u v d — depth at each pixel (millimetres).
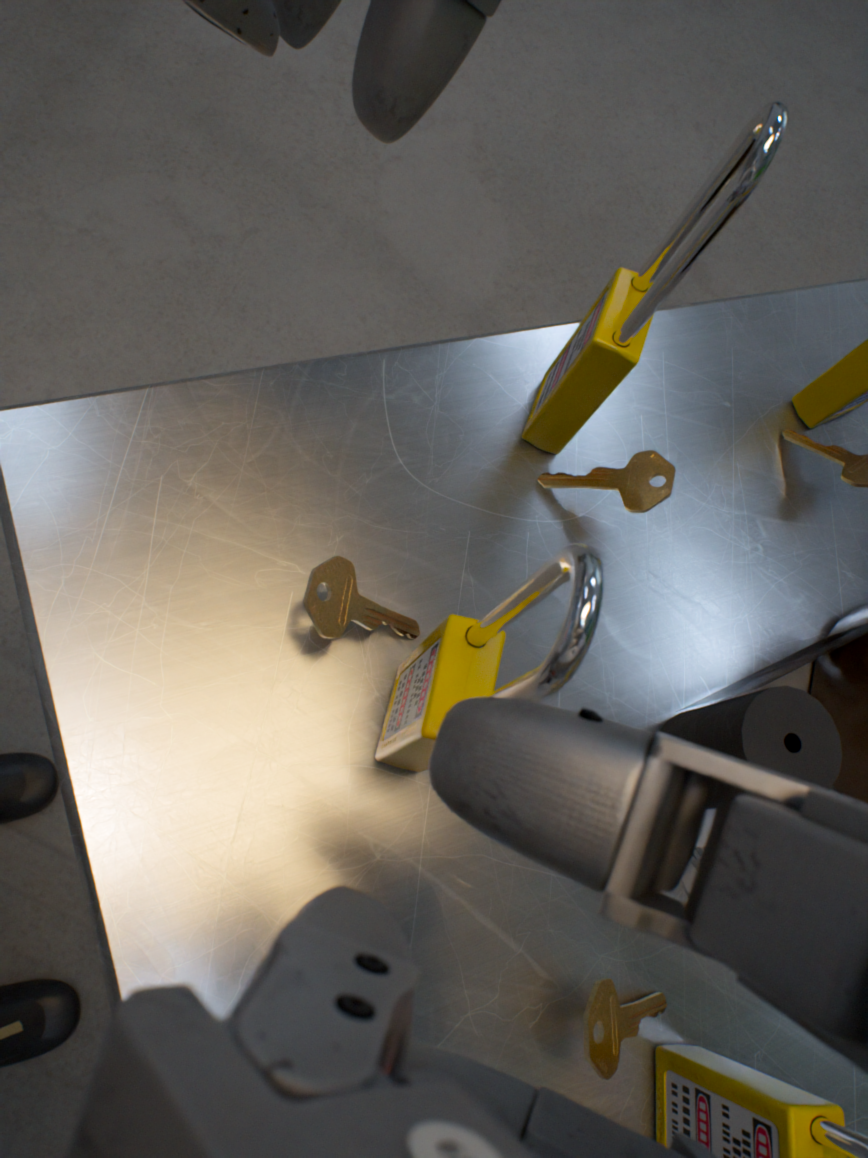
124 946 221
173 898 227
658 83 1460
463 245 1236
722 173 206
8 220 1058
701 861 111
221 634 252
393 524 278
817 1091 257
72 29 1173
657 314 337
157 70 1189
